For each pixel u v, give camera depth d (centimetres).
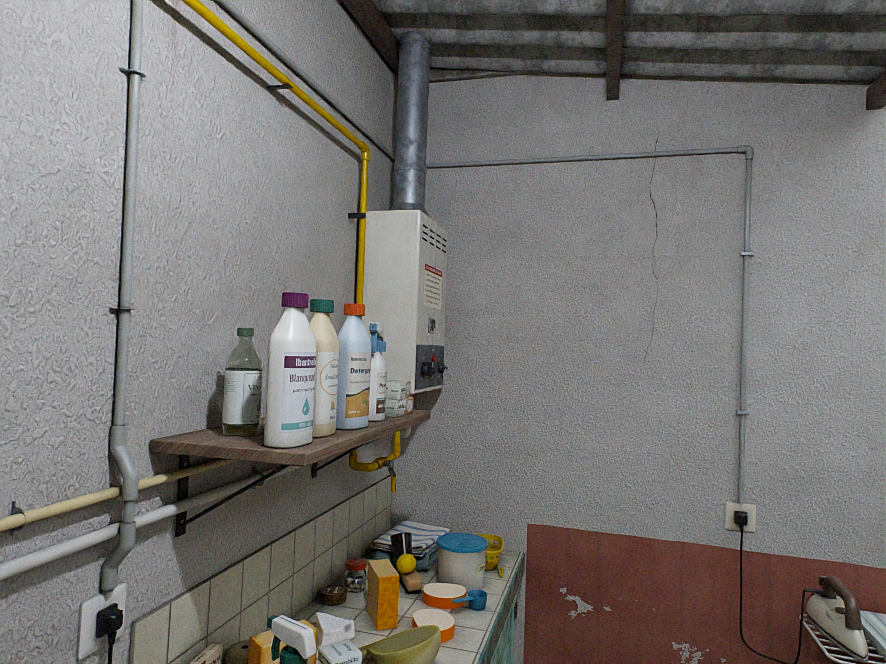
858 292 181.0
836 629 158.7
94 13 90.6
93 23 90.5
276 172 139.4
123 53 95.9
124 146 96.4
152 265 102.7
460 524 211.3
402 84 194.6
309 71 153.3
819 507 181.8
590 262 202.4
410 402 153.3
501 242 210.9
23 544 82.0
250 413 109.6
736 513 185.5
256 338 133.4
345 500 180.2
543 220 207.2
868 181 181.4
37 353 82.9
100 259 92.4
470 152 215.2
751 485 186.9
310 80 150.3
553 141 207.2
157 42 102.8
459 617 154.1
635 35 175.0
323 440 107.7
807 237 185.1
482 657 135.0
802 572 182.4
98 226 91.9
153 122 102.2
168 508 104.7
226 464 124.3
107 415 94.6
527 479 205.5
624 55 190.8
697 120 194.9
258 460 97.1
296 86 136.8
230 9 119.3
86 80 89.4
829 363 182.4
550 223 206.5
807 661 181.3
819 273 183.9
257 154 131.9
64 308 86.7
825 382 182.5
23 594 82.3
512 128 211.3
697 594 189.9
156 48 102.6
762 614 184.9
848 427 180.5
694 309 193.0
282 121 141.4
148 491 103.5
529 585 204.0
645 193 198.4
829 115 184.8
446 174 217.3
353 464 174.1
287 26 142.7
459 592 162.6
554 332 204.8
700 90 195.0
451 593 161.8
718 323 191.0
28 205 81.1
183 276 110.2
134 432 100.0
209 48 115.7
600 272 201.4
